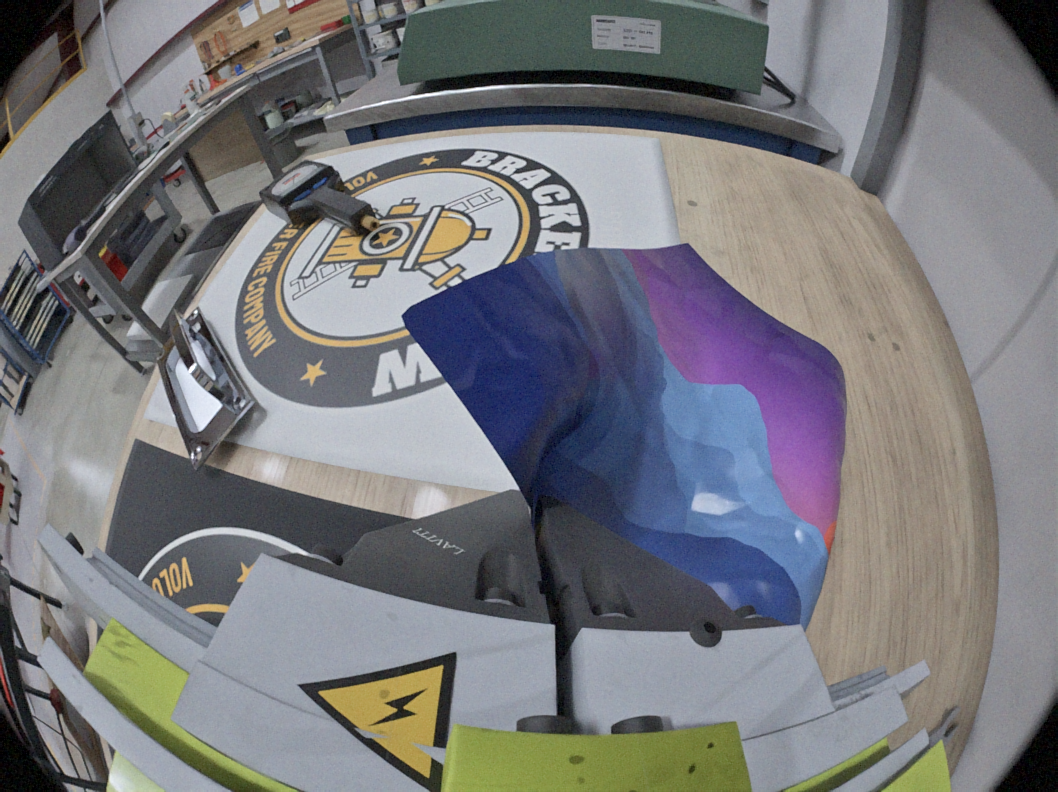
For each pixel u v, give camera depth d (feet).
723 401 0.614
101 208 2.375
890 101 0.640
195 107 3.862
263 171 8.201
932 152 0.608
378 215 1.021
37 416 5.396
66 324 7.407
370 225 0.921
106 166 2.898
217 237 5.539
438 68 1.323
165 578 0.565
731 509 0.505
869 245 0.848
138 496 0.665
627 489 0.516
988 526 0.426
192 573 0.574
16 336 4.800
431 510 0.620
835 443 0.506
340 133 8.476
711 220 0.901
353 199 0.952
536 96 1.369
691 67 1.158
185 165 4.939
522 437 0.324
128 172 3.100
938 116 0.494
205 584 0.564
